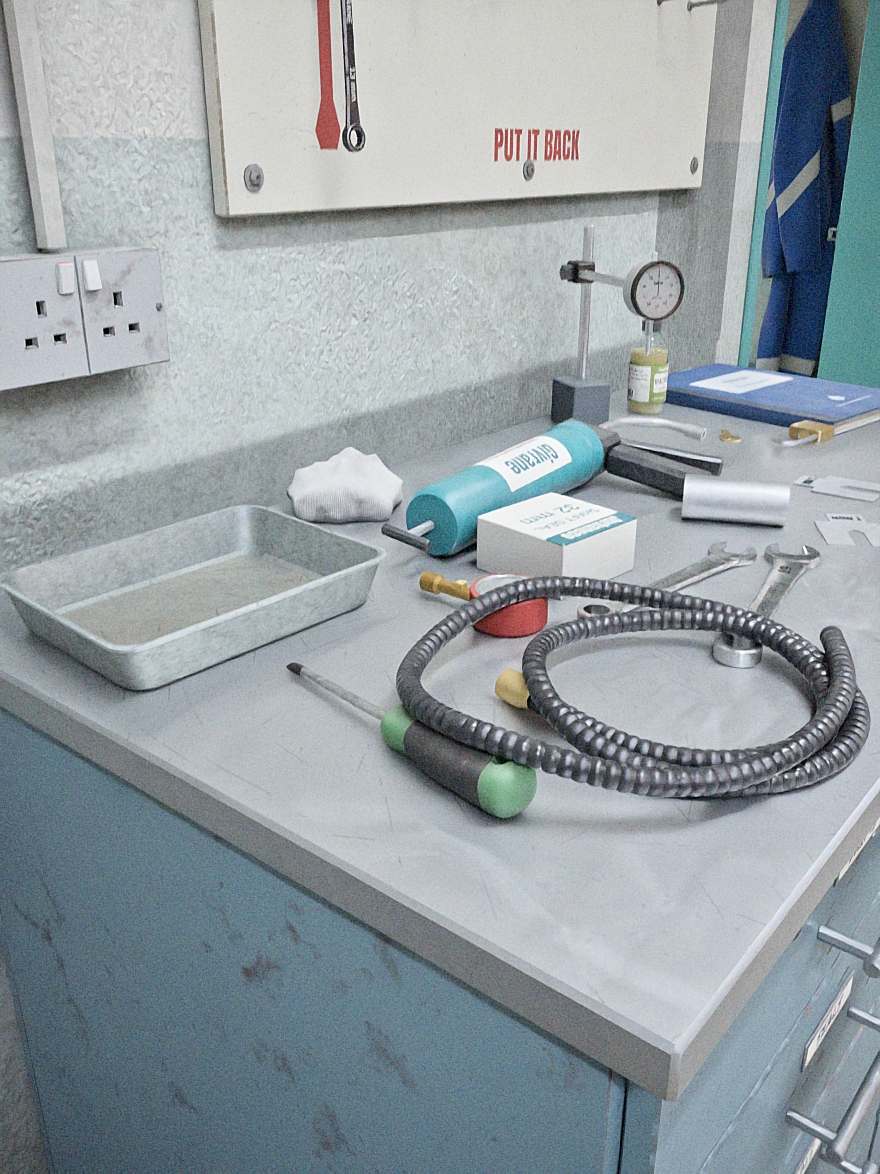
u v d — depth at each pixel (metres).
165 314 0.855
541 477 0.929
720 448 1.171
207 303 0.885
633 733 0.603
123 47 0.771
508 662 0.686
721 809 0.534
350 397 1.049
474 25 1.031
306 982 0.575
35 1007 0.863
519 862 0.494
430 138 1.022
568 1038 0.428
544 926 0.454
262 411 0.963
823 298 3.540
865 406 1.282
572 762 0.501
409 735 0.562
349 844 0.507
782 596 0.767
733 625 0.686
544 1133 0.481
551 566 0.775
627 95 1.272
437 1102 0.529
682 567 0.840
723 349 1.703
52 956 0.804
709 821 0.524
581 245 1.306
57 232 0.742
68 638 0.669
